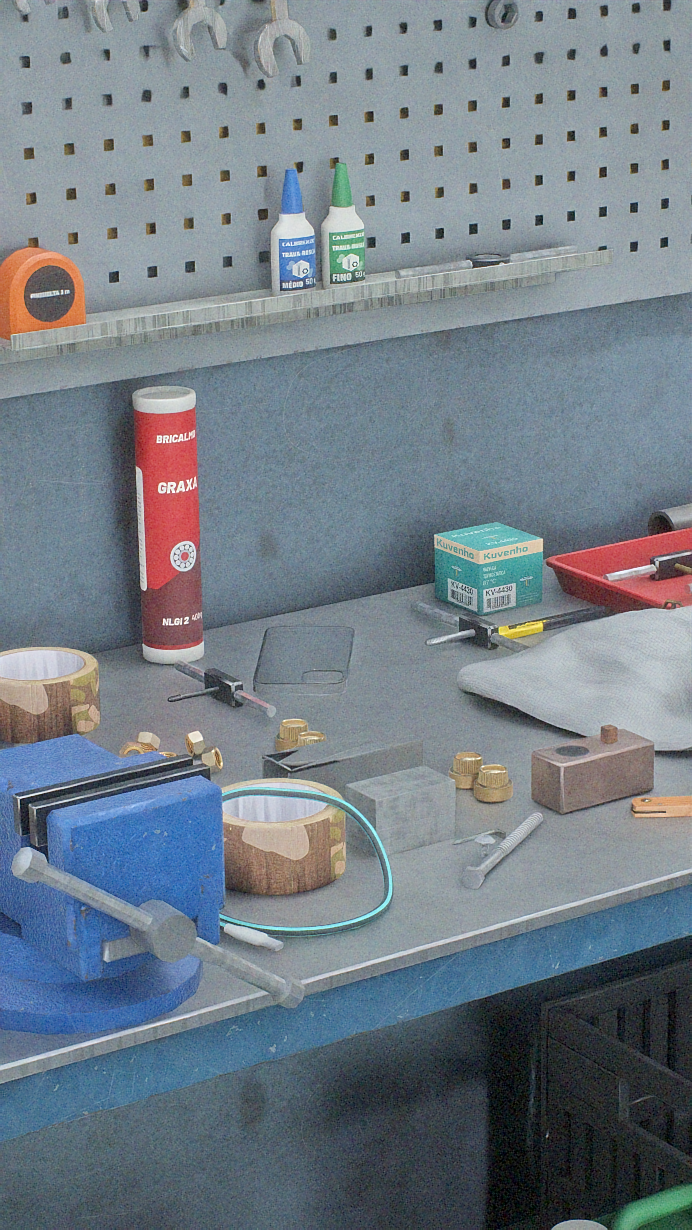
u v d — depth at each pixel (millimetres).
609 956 2123
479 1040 2995
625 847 2142
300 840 2061
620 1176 2725
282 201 2558
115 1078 1907
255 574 2708
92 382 2548
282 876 2065
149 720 2431
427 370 2760
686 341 2926
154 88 2513
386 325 2704
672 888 2093
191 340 2593
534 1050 3040
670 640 2400
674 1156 2644
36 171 2470
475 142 2728
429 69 2663
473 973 2055
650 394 2917
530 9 2708
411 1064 2953
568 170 2776
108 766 1870
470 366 2786
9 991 1874
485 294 2757
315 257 2581
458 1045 2981
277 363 2666
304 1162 2906
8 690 2371
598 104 2777
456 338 2770
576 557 2774
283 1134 2883
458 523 2823
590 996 2801
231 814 2130
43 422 2548
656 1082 2647
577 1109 2762
